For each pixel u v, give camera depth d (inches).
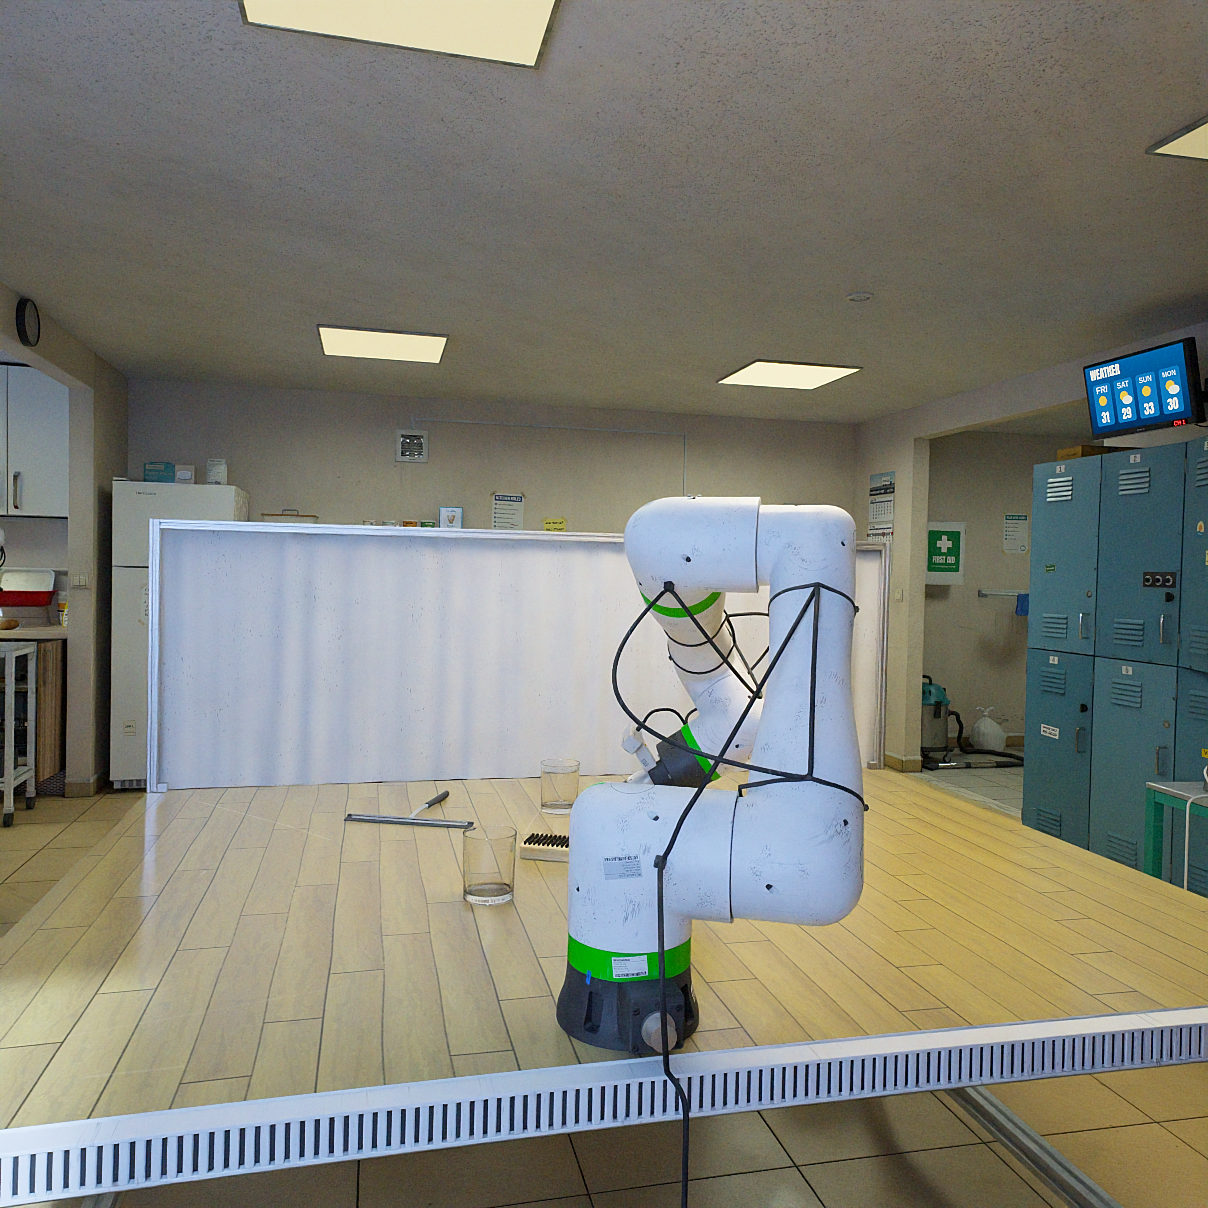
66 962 45.84
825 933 51.28
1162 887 60.64
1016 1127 73.90
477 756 86.41
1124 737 150.71
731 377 208.45
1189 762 138.96
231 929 50.15
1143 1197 79.46
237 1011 41.10
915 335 171.24
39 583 222.82
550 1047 38.49
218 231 125.62
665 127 93.18
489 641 86.46
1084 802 158.86
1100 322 160.77
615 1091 36.50
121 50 82.06
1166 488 143.59
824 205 111.93
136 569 204.70
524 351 190.04
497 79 84.86
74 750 202.17
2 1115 33.39
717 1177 80.15
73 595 201.18
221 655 81.14
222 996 42.48
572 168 103.07
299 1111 33.97
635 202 112.11
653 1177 79.95
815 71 82.45
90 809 192.80
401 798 78.70
